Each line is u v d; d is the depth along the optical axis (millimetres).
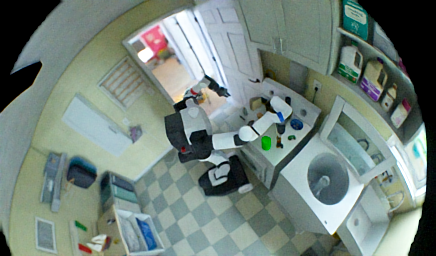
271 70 1158
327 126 758
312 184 1200
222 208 1933
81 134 1306
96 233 1385
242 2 444
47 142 985
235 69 1583
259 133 697
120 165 2257
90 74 983
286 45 554
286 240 1431
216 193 1879
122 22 738
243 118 1287
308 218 944
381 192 495
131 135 1776
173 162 2579
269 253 1441
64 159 1279
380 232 385
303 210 967
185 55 2787
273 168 1080
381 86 184
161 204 2310
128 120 1804
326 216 703
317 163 1159
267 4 351
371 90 266
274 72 1188
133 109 1735
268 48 700
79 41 456
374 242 394
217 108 2749
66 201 1178
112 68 1131
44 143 944
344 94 601
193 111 808
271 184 1564
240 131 688
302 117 1046
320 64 456
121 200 1949
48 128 908
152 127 2155
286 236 1455
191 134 823
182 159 1219
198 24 1221
